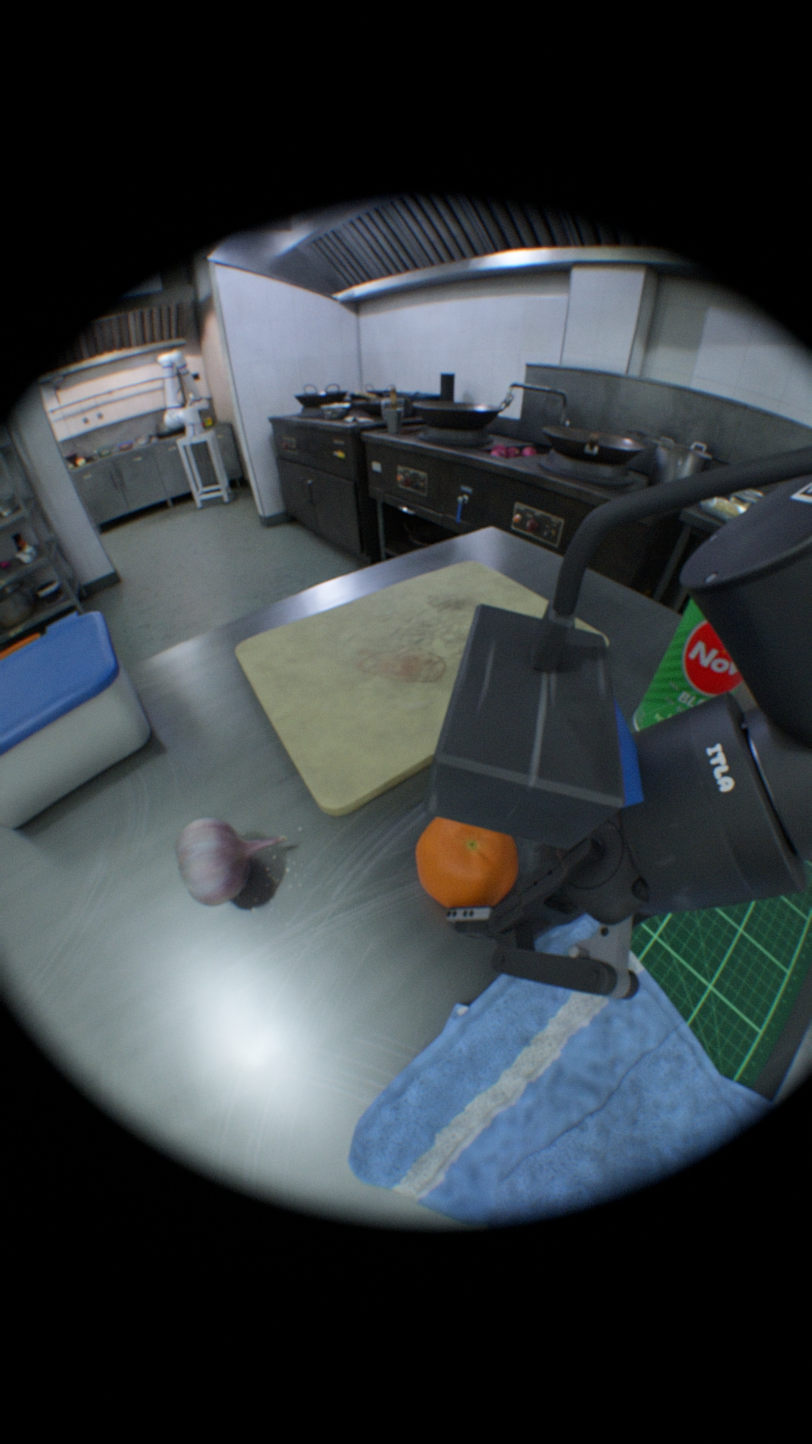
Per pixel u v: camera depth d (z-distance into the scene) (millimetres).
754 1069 143
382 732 303
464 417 1450
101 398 2724
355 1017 180
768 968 184
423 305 1840
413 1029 177
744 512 90
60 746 234
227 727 320
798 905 209
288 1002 183
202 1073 150
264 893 225
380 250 1454
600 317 1176
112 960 183
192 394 2909
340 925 215
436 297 1745
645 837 108
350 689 336
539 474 1164
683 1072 145
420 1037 174
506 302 1508
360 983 193
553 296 1334
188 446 3203
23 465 1478
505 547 590
